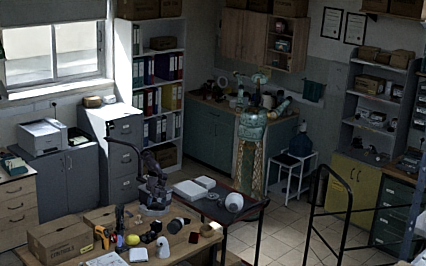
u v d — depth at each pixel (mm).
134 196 5531
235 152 5978
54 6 4927
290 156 5674
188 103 6376
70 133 5303
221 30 6091
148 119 5953
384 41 4929
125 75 5448
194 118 6354
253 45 5779
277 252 4751
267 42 5651
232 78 6489
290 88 5902
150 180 3666
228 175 6225
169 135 6145
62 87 5255
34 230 3131
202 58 6542
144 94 5670
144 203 3734
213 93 6243
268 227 5171
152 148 6102
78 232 3142
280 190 5717
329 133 5640
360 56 4889
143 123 5712
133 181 5456
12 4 4616
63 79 5340
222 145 6089
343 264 4610
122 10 5287
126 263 3111
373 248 4882
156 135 5907
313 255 4729
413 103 4808
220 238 3467
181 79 5928
